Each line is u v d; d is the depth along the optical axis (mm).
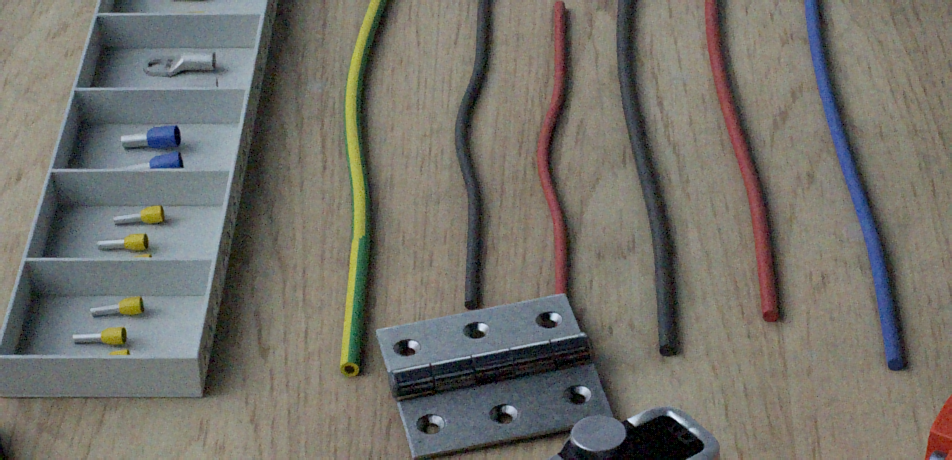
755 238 1059
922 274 1043
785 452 961
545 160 1107
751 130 1127
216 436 979
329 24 1206
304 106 1153
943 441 889
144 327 1029
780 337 1014
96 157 1123
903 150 1111
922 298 1031
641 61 1173
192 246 1070
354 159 1107
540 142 1117
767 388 990
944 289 1035
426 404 982
